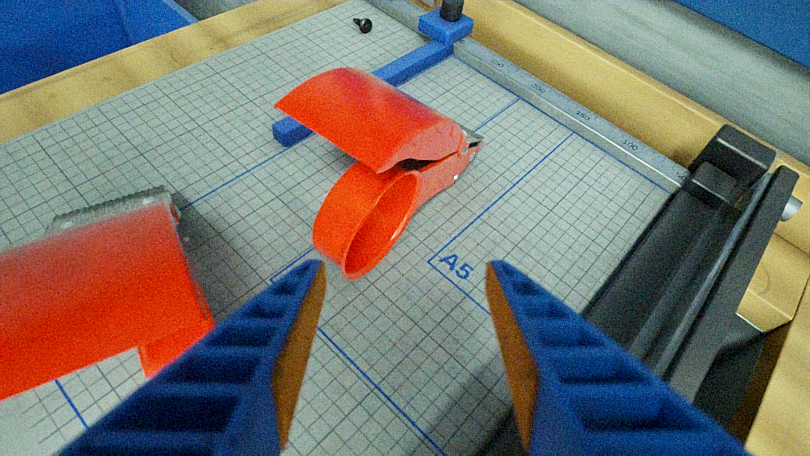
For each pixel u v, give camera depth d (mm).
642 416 85
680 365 258
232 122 391
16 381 153
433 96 445
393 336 296
